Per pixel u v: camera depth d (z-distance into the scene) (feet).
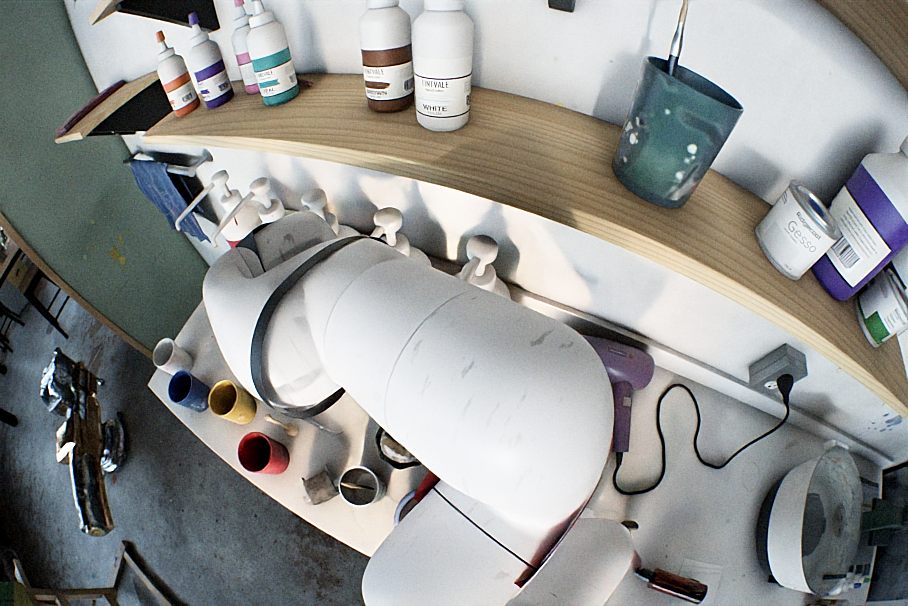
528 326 0.356
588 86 0.968
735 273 0.691
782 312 0.644
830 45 0.294
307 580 3.479
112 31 0.973
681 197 0.749
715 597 1.246
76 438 2.785
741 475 1.676
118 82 1.444
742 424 1.870
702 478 1.698
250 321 0.465
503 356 0.326
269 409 1.890
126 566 2.836
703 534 1.501
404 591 0.408
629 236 0.746
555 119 1.012
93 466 2.958
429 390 0.344
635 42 0.744
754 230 0.801
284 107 1.078
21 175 1.133
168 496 3.760
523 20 0.839
